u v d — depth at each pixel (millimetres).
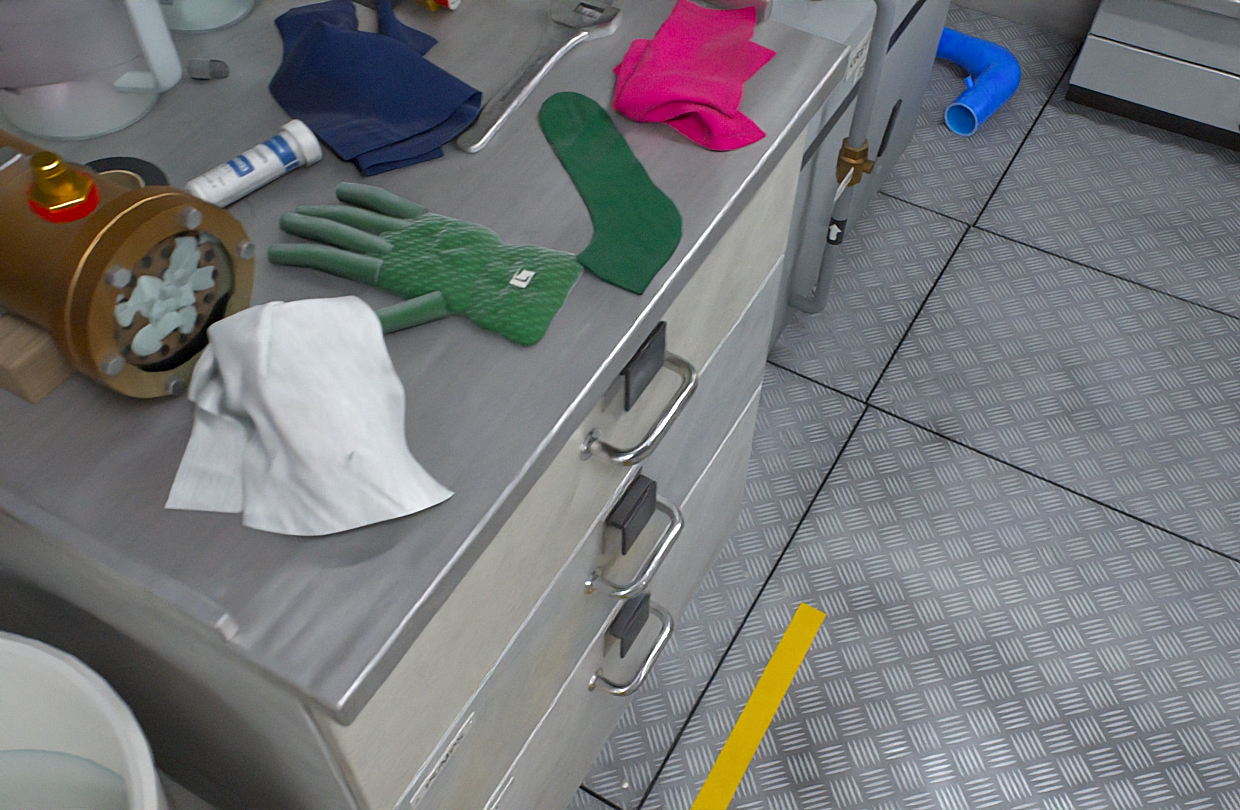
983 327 2028
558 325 814
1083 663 1645
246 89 964
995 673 1633
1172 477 1841
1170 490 1826
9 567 839
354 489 673
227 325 703
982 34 2539
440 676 831
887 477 1831
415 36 1008
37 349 743
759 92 976
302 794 914
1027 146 2319
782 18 1549
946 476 1834
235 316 711
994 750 1566
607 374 801
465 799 1019
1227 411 1922
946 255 2134
